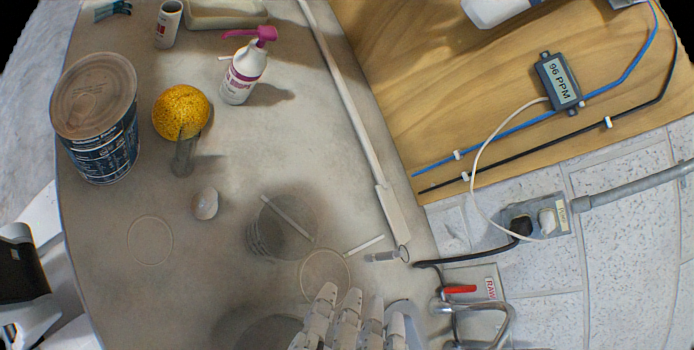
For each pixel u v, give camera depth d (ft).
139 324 0.661
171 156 0.869
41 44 1.525
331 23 1.650
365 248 1.351
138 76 0.806
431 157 1.530
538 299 1.287
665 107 0.474
